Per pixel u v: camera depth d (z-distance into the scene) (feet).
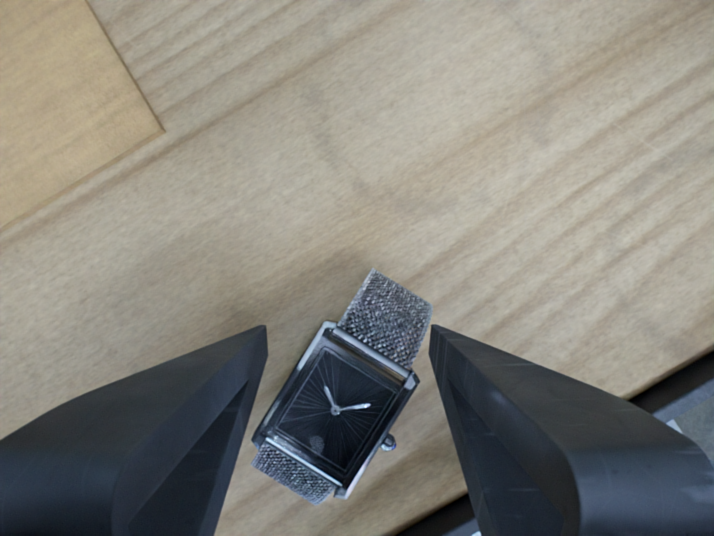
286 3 0.555
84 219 0.563
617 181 0.551
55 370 0.566
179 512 0.334
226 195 0.560
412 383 0.389
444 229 0.556
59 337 0.565
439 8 0.552
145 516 0.332
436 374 0.458
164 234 0.561
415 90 0.554
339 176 0.557
